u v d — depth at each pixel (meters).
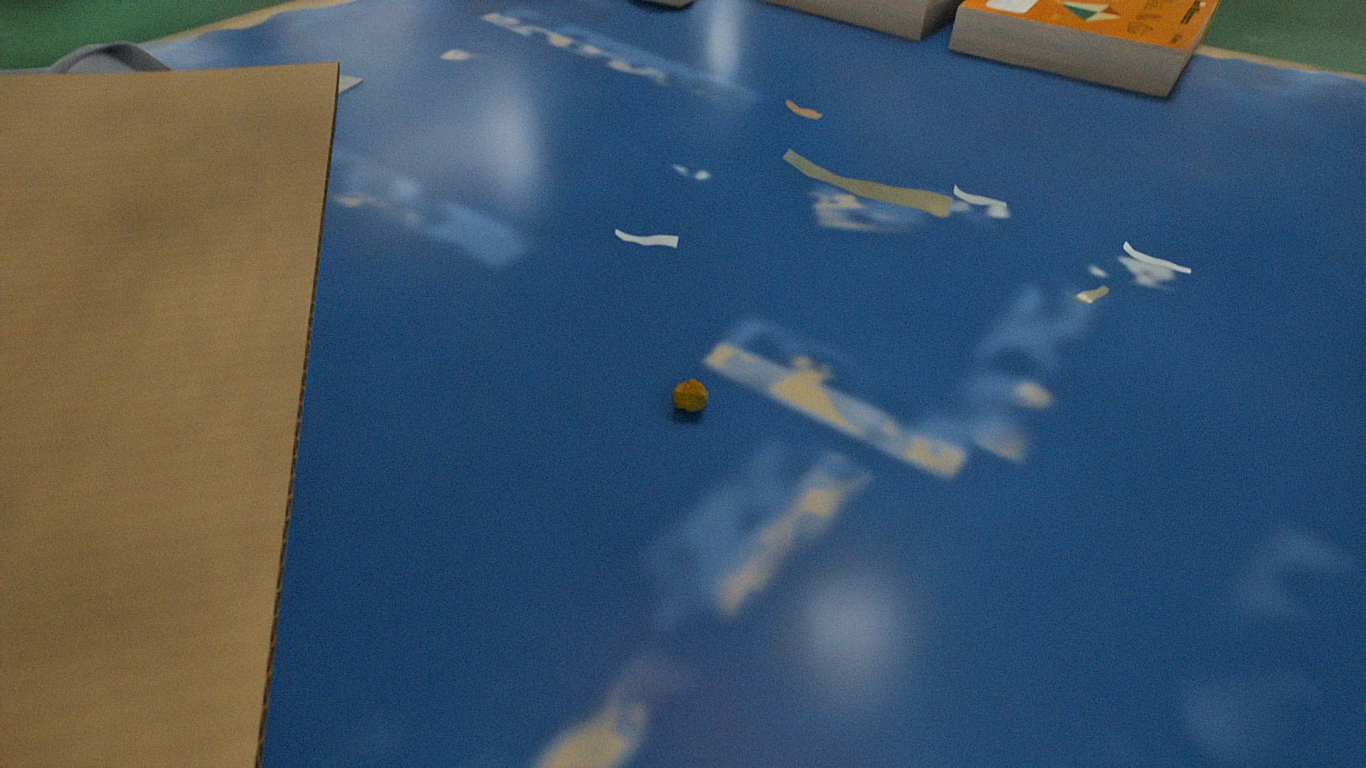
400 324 0.569
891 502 0.454
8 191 0.320
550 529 0.439
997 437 0.492
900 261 0.631
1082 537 0.437
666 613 0.402
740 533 0.438
